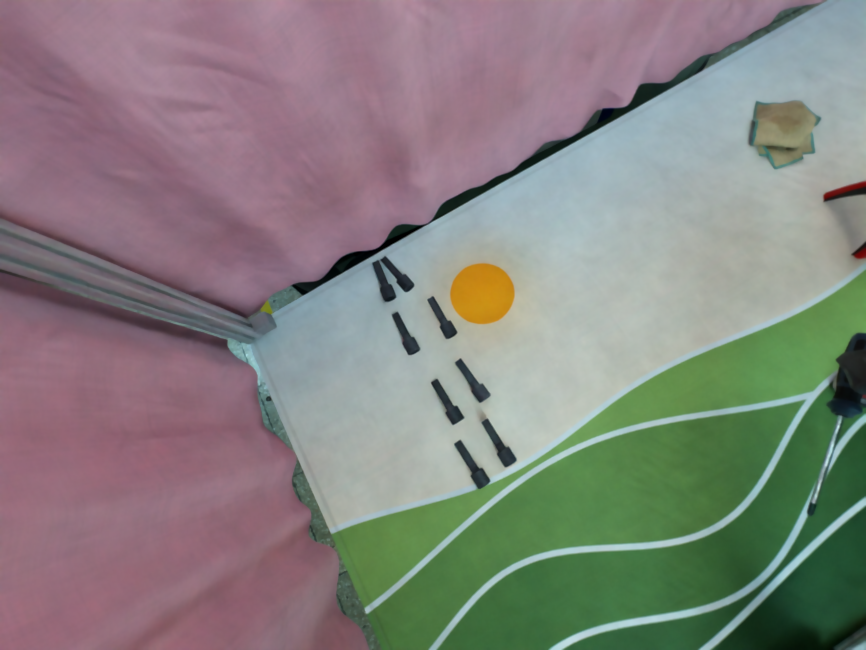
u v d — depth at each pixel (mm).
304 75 352
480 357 626
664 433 571
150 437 403
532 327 629
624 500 556
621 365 601
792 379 570
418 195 601
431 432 606
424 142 518
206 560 374
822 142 653
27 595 244
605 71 596
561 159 695
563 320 626
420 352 638
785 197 637
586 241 654
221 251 528
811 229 620
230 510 453
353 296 673
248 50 308
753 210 637
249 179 426
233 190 419
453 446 598
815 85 679
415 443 605
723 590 518
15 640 223
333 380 641
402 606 552
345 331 659
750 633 503
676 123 689
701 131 680
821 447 546
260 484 521
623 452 571
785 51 701
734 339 592
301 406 637
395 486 592
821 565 513
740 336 592
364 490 595
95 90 278
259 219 478
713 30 653
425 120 491
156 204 412
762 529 530
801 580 511
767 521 531
